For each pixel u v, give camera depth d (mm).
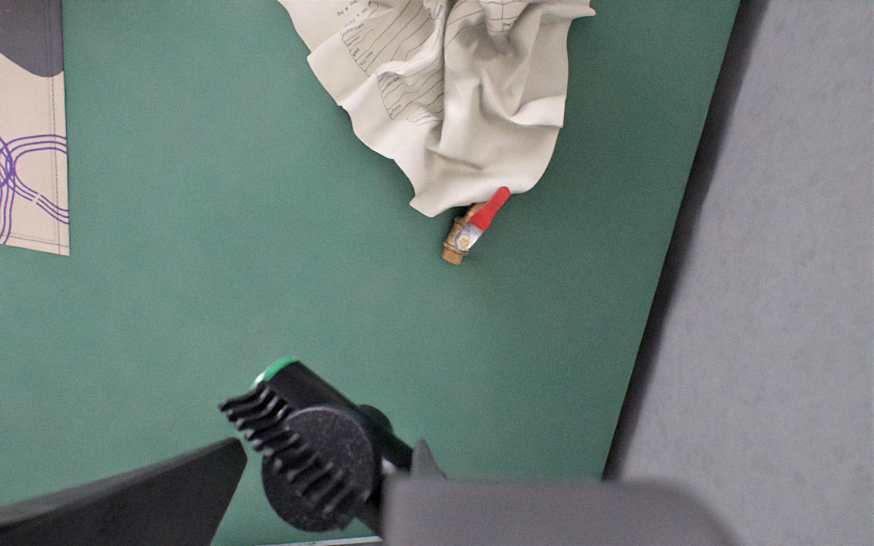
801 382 188
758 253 223
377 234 273
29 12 247
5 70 255
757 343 215
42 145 265
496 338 288
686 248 286
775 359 204
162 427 314
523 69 228
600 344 287
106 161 267
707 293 258
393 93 240
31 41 251
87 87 257
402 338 290
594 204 264
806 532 176
